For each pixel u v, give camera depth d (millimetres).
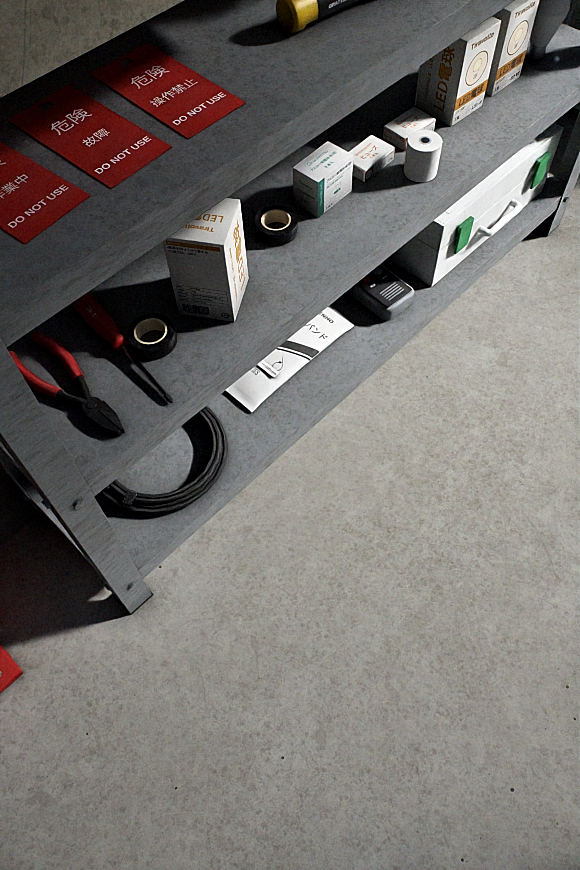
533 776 938
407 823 912
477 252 1295
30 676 1018
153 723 981
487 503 1145
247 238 950
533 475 1170
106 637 1045
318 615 1055
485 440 1206
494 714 978
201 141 638
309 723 977
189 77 687
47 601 1075
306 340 1179
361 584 1079
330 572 1090
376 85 715
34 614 1065
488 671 1008
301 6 699
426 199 982
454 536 1116
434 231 1158
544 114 1073
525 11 1016
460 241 1197
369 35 720
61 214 590
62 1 493
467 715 978
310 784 938
